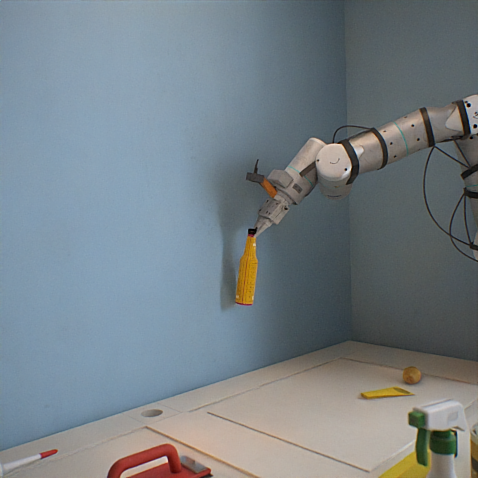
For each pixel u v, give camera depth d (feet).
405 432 3.618
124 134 4.269
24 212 3.682
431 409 2.063
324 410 4.085
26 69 3.700
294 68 5.848
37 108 3.754
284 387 4.686
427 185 5.855
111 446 3.553
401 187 6.084
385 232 6.253
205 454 3.374
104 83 4.142
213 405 4.306
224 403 4.347
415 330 6.016
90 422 4.034
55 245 3.843
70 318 3.923
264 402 4.307
